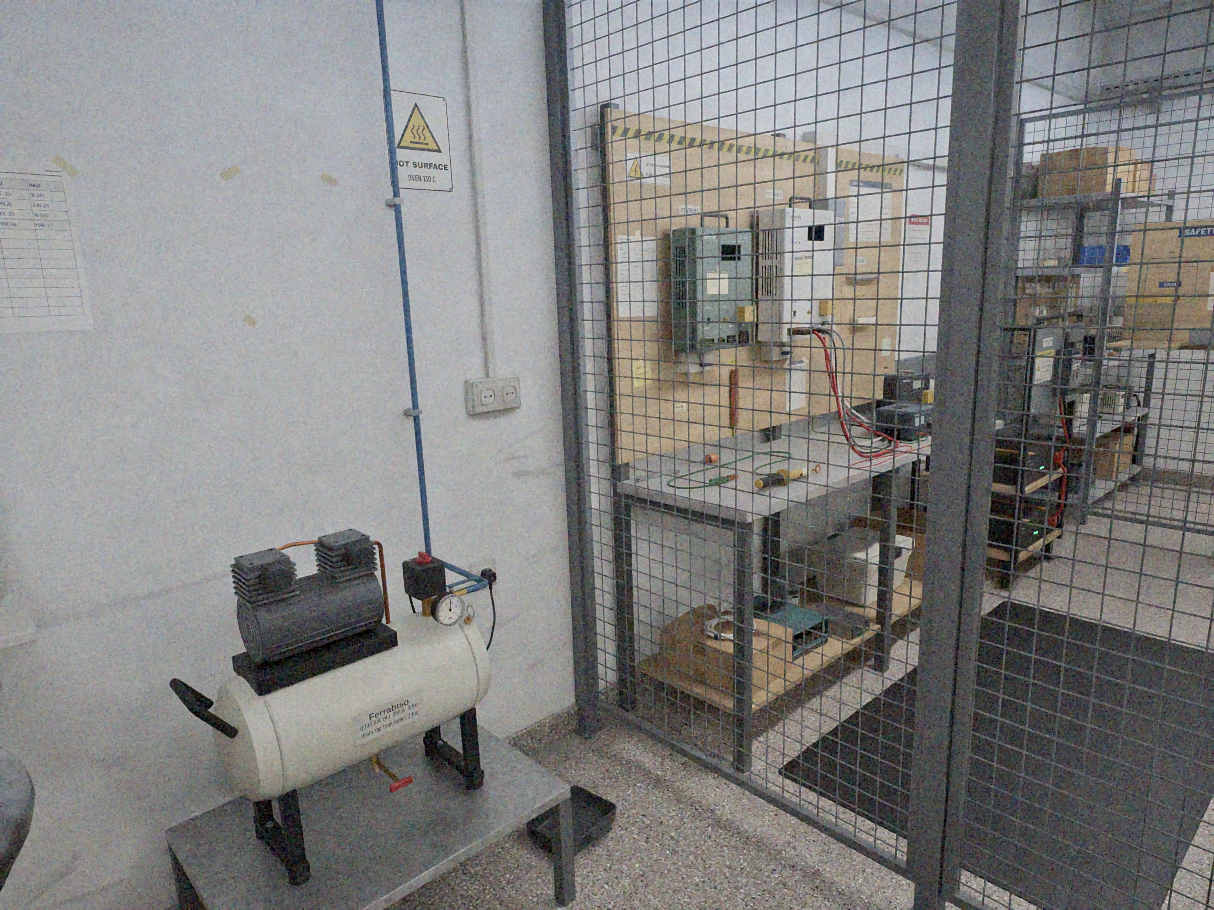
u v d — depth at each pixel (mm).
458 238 1980
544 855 1959
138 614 1596
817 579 3033
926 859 1649
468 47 1908
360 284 1821
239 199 1617
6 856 317
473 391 2038
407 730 1596
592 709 2483
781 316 2612
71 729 1542
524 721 2365
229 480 1681
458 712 1692
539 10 2050
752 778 2233
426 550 2000
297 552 1807
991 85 1298
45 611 1485
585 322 2310
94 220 1452
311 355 1765
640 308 2350
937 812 1610
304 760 1437
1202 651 2868
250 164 1622
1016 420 4667
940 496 1487
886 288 3347
